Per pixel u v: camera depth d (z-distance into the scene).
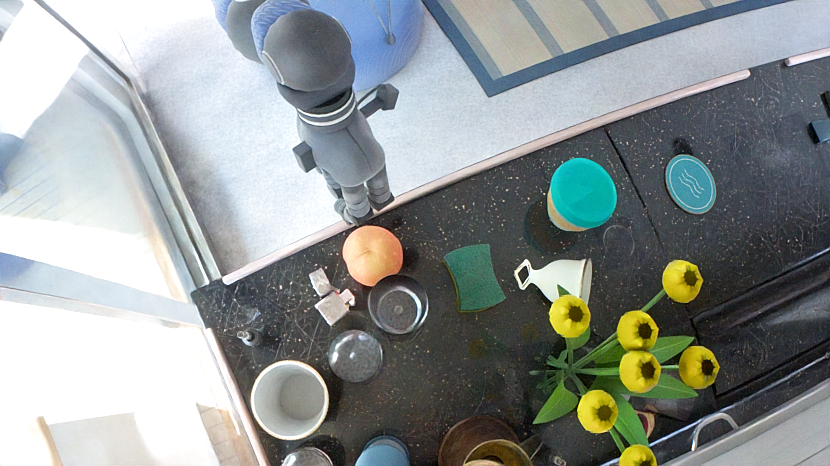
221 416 1.845
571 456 0.773
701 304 0.673
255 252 1.750
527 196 0.750
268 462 0.920
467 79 1.468
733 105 0.594
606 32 1.276
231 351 0.927
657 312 0.702
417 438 0.849
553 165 0.729
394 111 1.557
